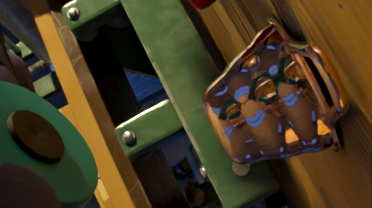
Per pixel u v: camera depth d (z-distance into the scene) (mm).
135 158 535
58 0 631
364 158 182
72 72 605
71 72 605
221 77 213
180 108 529
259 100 198
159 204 596
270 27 207
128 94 821
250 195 495
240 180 501
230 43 436
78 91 597
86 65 601
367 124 157
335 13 135
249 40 319
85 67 600
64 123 54
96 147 576
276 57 197
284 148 204
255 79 200
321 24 153
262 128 200
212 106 207
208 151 513
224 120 204
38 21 631
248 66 203
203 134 518
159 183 673
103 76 673
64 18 622
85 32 588
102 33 888
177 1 560
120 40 982
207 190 859
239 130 203
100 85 618
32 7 638
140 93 8983
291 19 186
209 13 479
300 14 170
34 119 50
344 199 266
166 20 557
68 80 603
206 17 532
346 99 147
